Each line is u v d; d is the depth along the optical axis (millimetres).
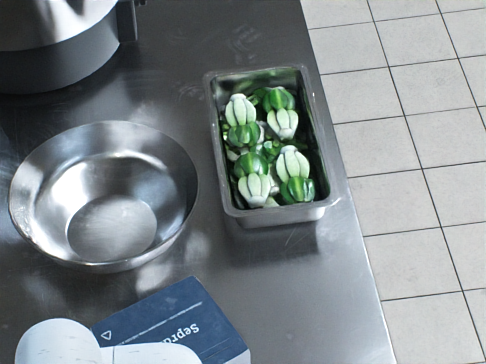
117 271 1688
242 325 1677
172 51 2080
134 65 2058
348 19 3469
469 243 2885
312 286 1719
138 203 1839
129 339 1538
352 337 1657
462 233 2907
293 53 2065
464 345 2685
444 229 2917
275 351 1645
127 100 1999
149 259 1693
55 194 1825
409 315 2746
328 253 1760
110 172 1857
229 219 1812
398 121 3177
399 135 3141
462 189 3004
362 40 3404
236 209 1739
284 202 1803
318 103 1978
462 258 2854
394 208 2969
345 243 1772
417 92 3250
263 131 1910
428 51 3362
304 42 2084
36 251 1782
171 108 1982
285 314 1687
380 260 2858
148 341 1535
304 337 1659
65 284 1737
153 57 2070
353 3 3518
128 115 1974
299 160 1832
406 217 2947
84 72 1992
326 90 3269
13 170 1897
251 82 1957
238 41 2092
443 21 3450
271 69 1947
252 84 1960
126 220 1817
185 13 2149
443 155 3087
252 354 1643
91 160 1854
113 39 2020
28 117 1978
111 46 2021
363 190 3013
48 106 1995
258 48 2077
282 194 1794
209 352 1520
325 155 1807
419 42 3389
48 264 1764
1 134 1953
